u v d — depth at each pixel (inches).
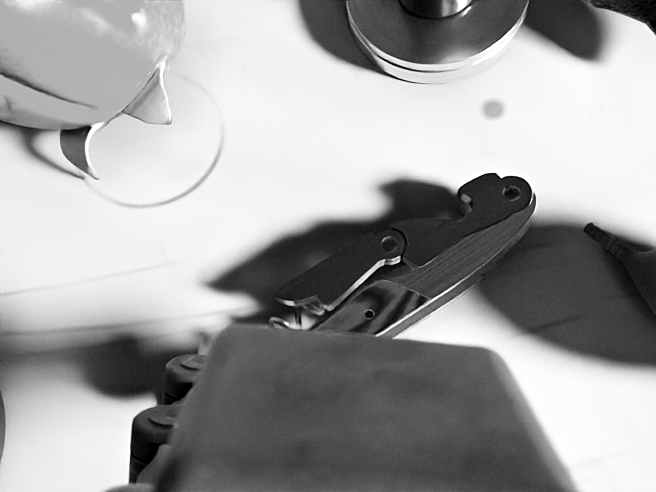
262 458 2.47
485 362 3.43
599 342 9.68
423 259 9.50
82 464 9.83
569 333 9.75
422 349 3.51
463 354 3.50
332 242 10.44
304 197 10.69
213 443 2.53
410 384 3.12
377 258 9.56
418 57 10.64
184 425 2.69
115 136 11.28
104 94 9.74
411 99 11.00
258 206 10.71
